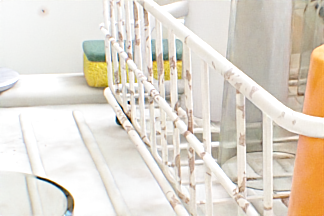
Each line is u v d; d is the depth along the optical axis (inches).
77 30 46.93
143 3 17.93
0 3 45.16
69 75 28.55
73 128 24.89
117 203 19.56
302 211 14.28
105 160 22.48
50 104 26.97
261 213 19.60
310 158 14.00
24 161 22.09
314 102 13.84
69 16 46.59
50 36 46.51
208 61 13.43
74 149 23.17
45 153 22.74
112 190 20.27
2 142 23.39
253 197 17.98
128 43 20.81
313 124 10.27
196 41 14.26
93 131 24.73
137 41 19.65
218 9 22.01
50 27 46.39
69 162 22.19
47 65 46.87
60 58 47.01
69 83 27.46
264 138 11.38
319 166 13.82
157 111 26.97
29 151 22.60
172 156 23.06
